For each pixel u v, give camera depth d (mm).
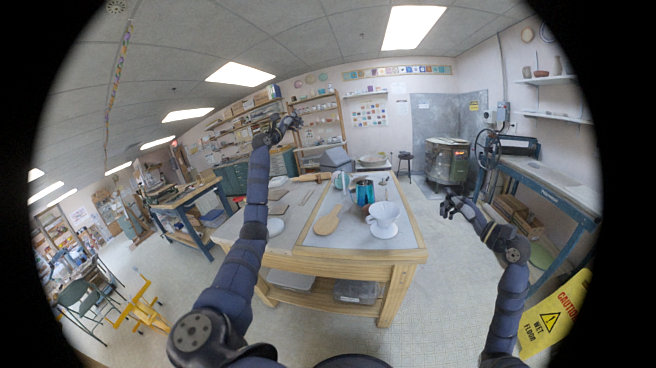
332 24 1025
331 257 495
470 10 416
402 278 483
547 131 431
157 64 716
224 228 760
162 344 630
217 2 444
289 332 858
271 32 1008
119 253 2001
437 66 1692
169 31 472
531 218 585
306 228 642
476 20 496
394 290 530
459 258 1013
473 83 1325
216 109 3094
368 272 549
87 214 2109
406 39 1261
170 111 1887
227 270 257
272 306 1040
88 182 1980
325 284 993
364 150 2897
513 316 114
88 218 2139
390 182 875
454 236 1246
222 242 690
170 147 4618
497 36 514
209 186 1661
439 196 1940
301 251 525
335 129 2861
